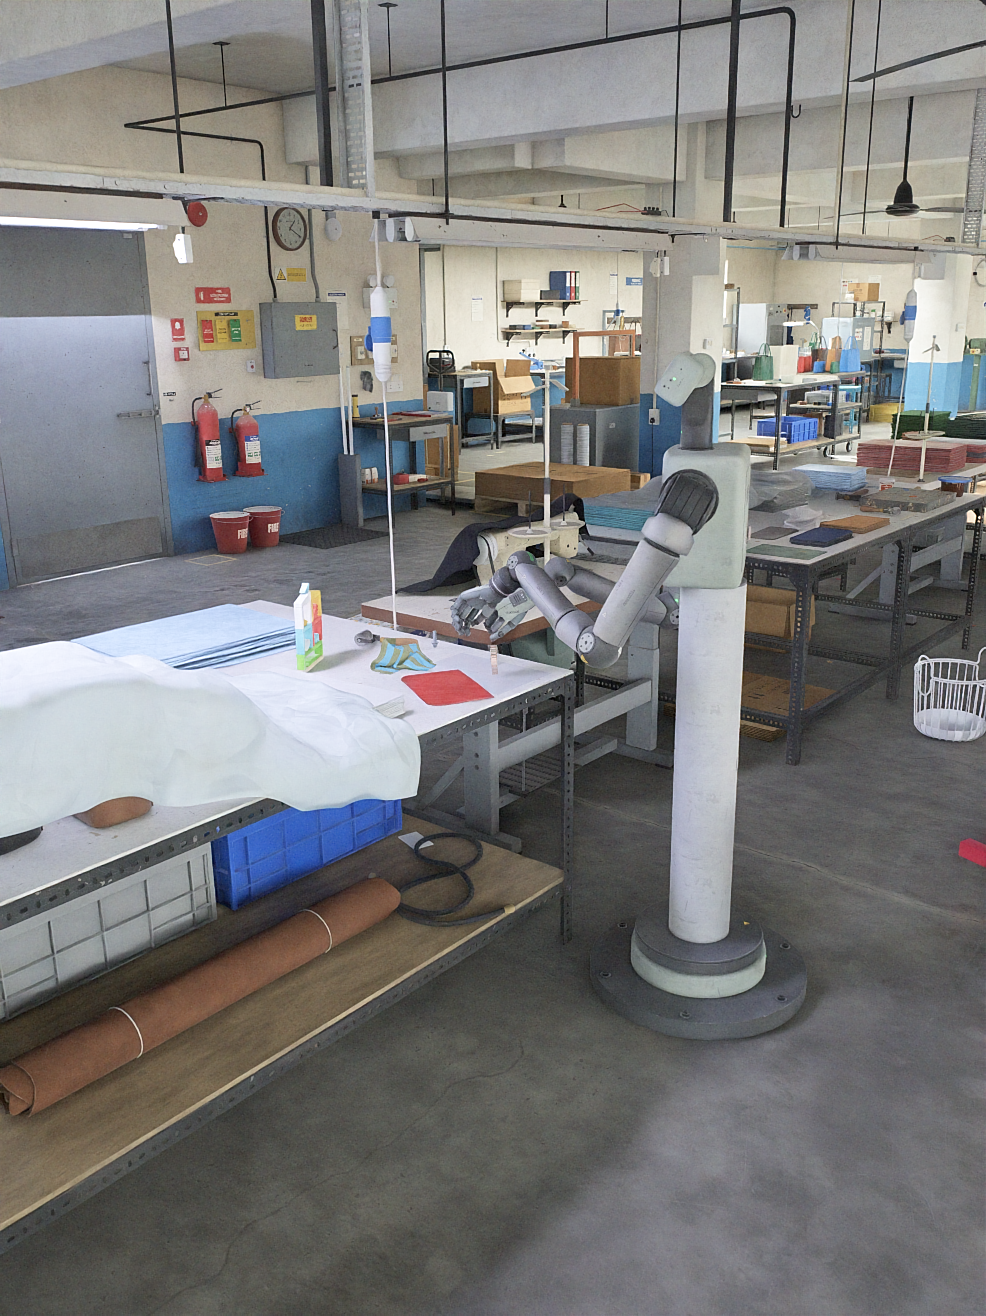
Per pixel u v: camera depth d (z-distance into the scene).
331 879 3.073
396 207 3.042
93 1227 2.184
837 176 5.135
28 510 7.181
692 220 4.185
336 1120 2.464
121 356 7.484
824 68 5.717
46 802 1.946
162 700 2.074
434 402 9.693
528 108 6.838
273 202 2.786
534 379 14.971
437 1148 2.379
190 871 2.777
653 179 9.340
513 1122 2.452
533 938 3.161
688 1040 2.717
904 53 5.470
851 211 14.989
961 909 3.286
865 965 3.015
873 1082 2.564
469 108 7.102
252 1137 2.416
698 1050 2.680
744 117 9.214
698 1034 2.713
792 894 3.379
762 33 5.870
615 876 3.497
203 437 7.944
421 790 4.132
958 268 14.271
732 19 4.360
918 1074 2.589
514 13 5.924
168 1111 2.193
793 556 4.205
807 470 5.699
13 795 1.903
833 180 11.530
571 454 10.244
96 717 1.992
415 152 7.677
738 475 2.458
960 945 3.103
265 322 8.237
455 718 2.606
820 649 5.151
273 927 2.656
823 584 7.058
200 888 2.808
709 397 2.542
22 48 4.643
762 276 19.057
